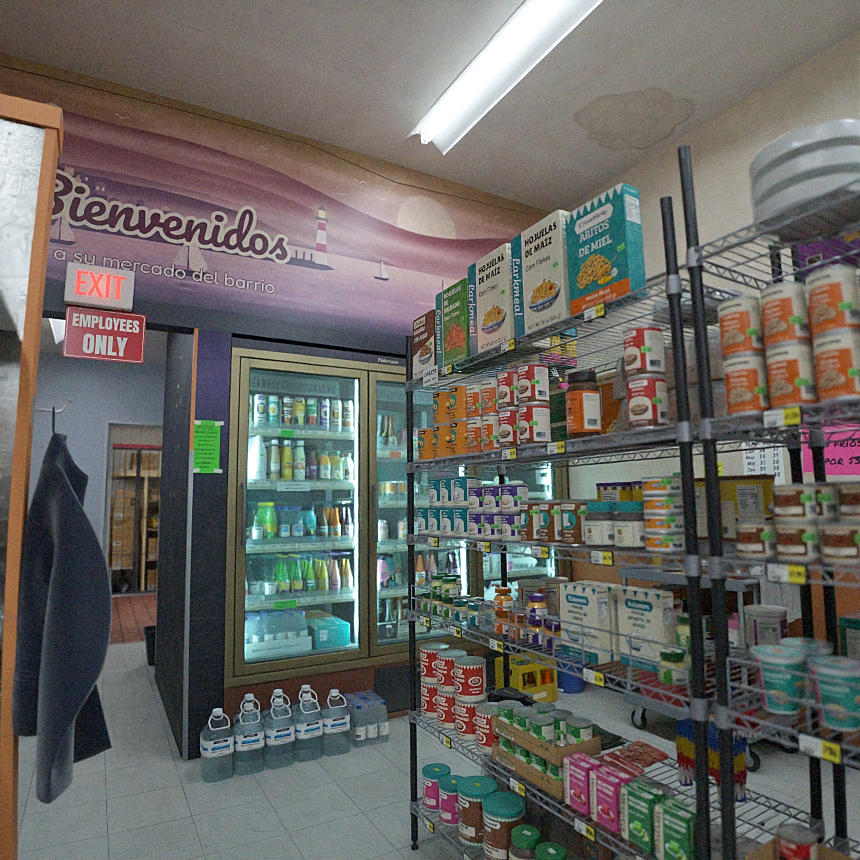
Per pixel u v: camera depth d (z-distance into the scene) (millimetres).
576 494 4111
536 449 1695
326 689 3120
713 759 1369
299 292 3305
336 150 3530
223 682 2873
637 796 1205
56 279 2688
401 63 2855
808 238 1088
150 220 2935
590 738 1484
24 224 1288
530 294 1613
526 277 1633
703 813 1059
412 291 3689
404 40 2704
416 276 3718
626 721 3166
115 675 4120
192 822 2170
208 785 2476
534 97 3117
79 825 2120
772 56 2782
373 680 3261
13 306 1261
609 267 1363
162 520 4053
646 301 3652
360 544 3315
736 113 3144
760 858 1012
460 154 3645
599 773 1311
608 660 1359
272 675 2978
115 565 7945
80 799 2321
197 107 3122
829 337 925
